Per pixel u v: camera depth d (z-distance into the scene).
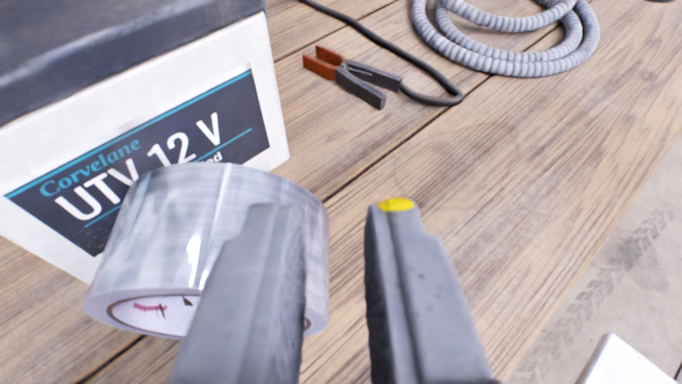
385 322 0.055
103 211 0.202
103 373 0.209
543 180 0.294
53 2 0.159
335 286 0.241
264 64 0.217
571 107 0.345
